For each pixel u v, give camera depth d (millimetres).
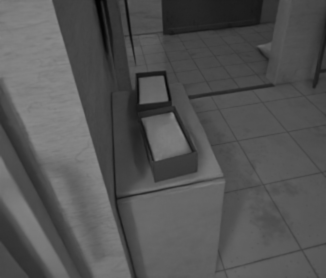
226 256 986
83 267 632
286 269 944
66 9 384
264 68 2145
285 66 1870
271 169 1309
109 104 850
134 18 3283
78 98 381
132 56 2404
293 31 1726
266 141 1468
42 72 349
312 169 1301
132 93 946
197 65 2223
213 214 709
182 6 2675
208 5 2726
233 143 1464
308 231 1052
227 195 1197
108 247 608
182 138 672
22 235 459
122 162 683
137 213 636
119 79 1651
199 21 2800
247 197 1185
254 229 1066
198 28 2828
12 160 391
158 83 893
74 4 462
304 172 1288
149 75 934
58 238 531
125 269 679
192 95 1857
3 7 298
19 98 362
